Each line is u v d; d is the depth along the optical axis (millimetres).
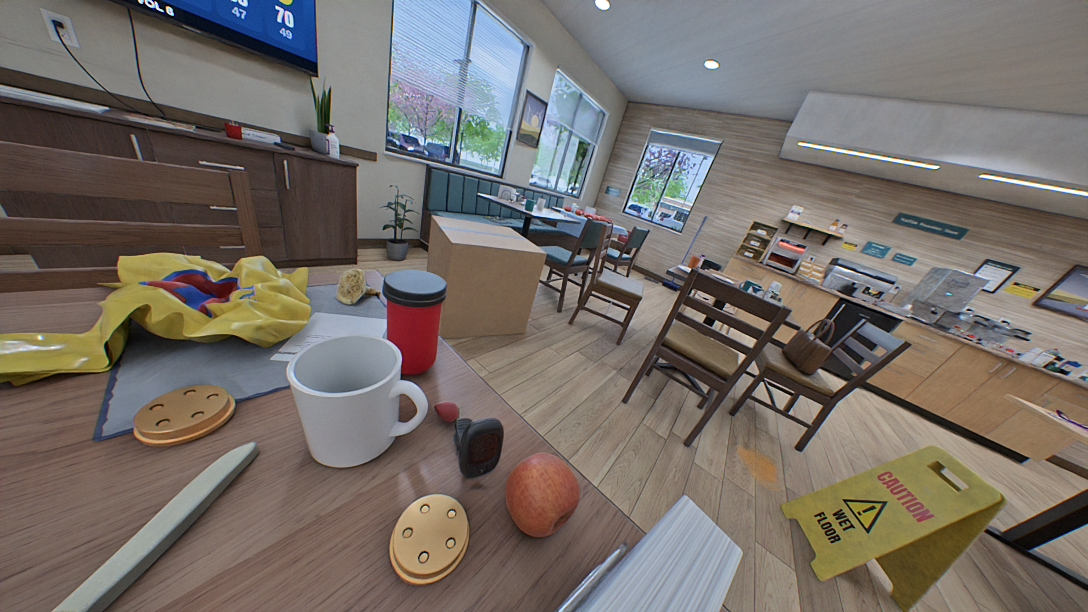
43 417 187
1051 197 2080
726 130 3790
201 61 1367
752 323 3492
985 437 2445
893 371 2731
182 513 160
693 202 4314
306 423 198
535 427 1248
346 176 1828
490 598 179
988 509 726
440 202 2777
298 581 159
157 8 1162
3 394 190
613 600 102
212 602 141
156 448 194
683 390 1871
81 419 194
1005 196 2334
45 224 425
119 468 177
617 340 2197
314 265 1958
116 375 230
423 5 1965
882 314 2835
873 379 2842
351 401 192
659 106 4260
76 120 1001
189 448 201
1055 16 1278
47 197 1026
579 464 1133
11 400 189
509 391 1411
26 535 138
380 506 209
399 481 230
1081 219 2211
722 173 3933
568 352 1909
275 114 1677
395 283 287
